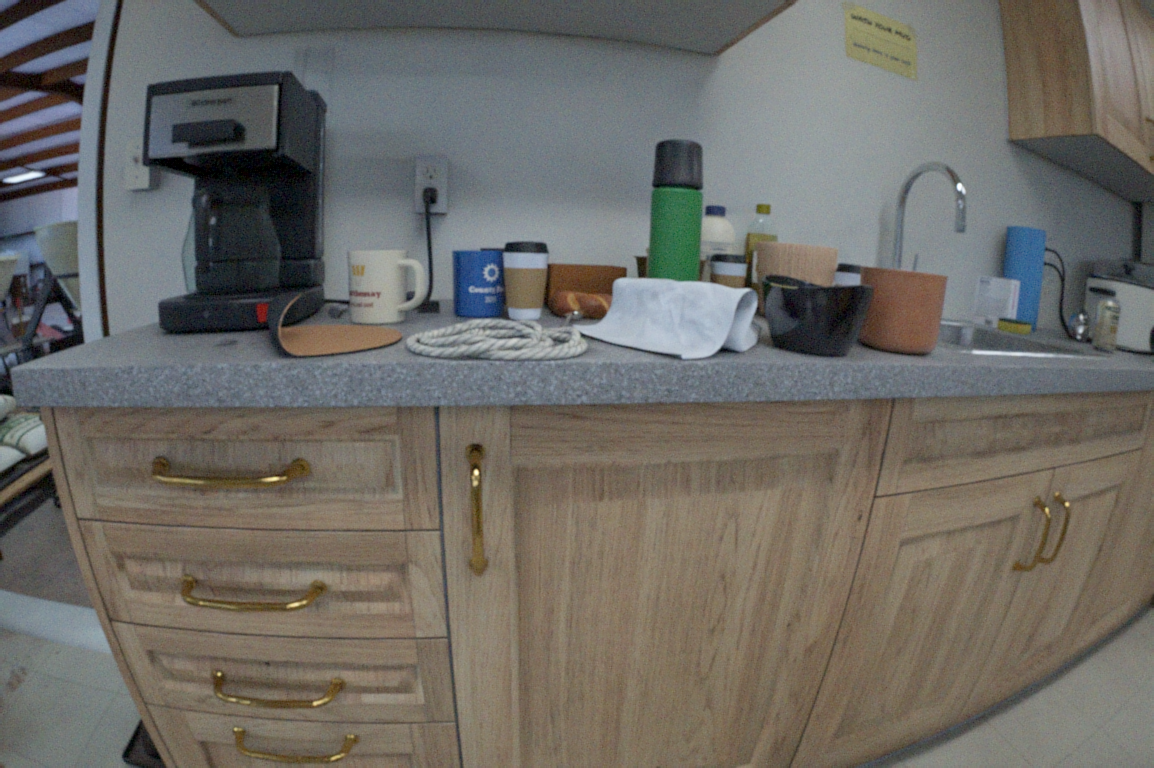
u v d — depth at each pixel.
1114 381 0.663
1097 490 0.782
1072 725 0.856
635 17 0.866
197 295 0.626
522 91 0.987
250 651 0.550
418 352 0.500
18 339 3.240
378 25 0.892
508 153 1.014
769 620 0.665
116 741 0.823
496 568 0.574
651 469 0.585
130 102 0.839
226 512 0.508
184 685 0.551
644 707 0.667
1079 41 0.841
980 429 0.665
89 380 0.413
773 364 0.527
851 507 0.642
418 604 0.569
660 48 1.007
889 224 1.189
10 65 3.912
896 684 0.770
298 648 0.559
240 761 0.592
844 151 1.126
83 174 0.847
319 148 0.759
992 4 1.089
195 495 0.498
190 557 0.512
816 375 0.540
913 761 0.915
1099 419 0.734
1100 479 0.775
